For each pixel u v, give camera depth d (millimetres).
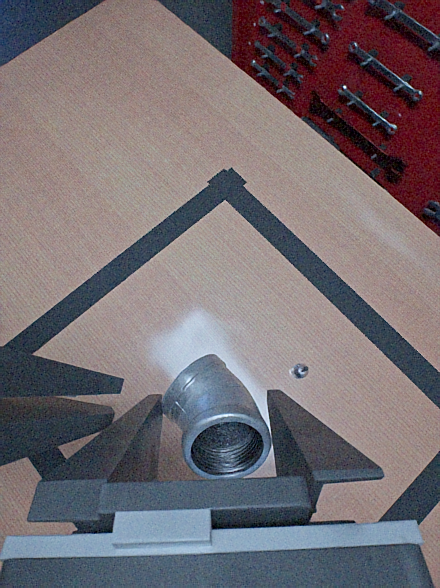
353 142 880
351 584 82
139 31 611
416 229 503
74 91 579
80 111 568
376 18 674
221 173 532
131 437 132
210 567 85
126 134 554
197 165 537
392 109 758
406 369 451
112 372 457
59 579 84
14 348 467
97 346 467
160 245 503
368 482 418
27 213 521
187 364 458
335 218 509
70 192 528
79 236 509
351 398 443
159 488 94
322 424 138
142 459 144
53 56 600
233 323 471
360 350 459
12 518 414
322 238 502
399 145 795
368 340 462
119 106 569
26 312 480
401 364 453
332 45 771
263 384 450
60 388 128
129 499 92
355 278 485
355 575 83
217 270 492
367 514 409
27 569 85
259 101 566
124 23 617
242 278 488
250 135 549
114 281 490
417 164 791
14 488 422
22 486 423
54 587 83
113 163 540
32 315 479
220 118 559
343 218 509
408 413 437
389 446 428
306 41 811
